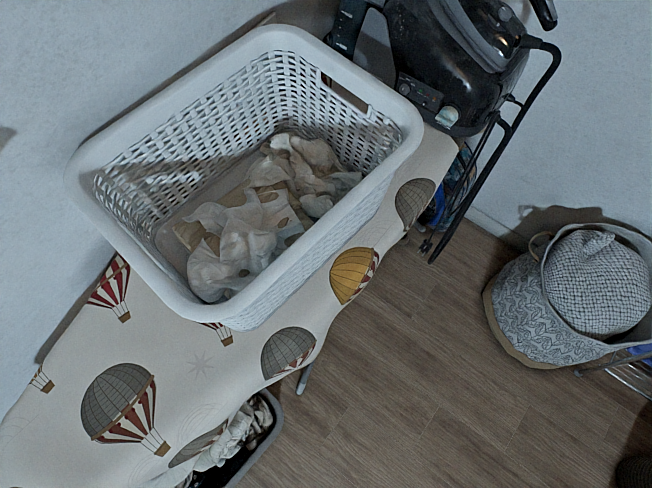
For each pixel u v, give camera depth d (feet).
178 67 2.283
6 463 2.097
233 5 2.347
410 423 4.782
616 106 3.488
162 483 3.292
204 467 3.376
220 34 2.392
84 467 2.076
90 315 2.421
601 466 4.592
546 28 2.352
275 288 2.058
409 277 5.523
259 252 2.245
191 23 2.186
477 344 5.153
